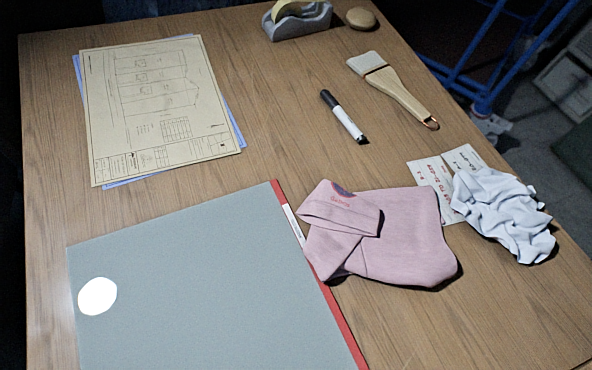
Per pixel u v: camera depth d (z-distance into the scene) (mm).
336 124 619
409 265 465
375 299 463
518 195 538
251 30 735
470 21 1693
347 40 750
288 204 520
